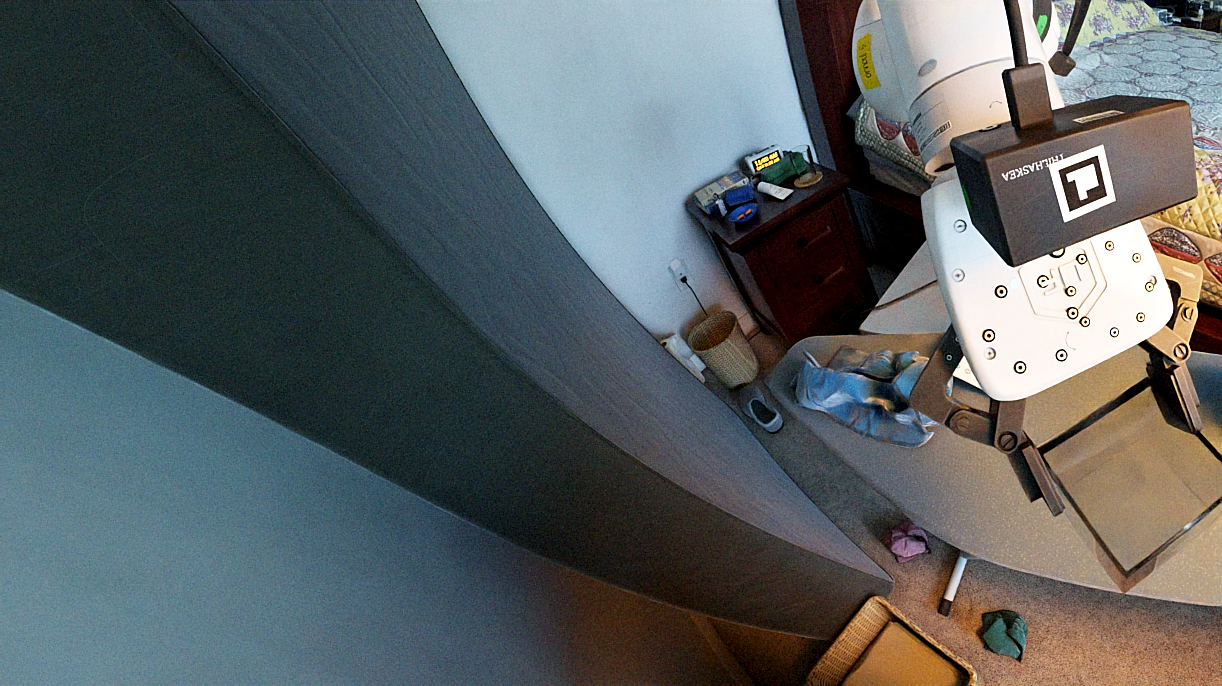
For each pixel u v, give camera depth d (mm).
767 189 1222
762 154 1348
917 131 195
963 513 491
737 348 1345
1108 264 212
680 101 1123
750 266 1136
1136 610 1013
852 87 1644
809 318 1393
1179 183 144
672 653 505
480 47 438
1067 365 200
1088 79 1674
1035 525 489
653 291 1193
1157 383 256
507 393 204
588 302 587
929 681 755
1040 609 998
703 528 452
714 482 559
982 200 124
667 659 472
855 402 583
